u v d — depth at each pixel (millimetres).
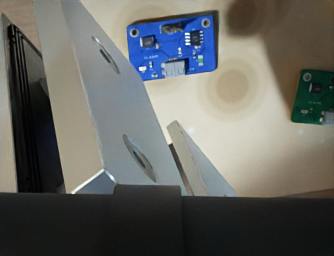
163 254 74
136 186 88
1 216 81
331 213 82
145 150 164
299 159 327
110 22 296
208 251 76
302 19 308
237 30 305
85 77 155
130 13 296
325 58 315
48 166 160
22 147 154
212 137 318
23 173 147
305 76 316
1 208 83
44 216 81
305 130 323
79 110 143
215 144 319
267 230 78
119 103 170
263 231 78
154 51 300
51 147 170
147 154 163
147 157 161
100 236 78
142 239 76
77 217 81
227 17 303
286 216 81
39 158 158
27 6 295
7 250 76
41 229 79
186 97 310
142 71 303
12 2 294
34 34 299
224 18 303
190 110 312
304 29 309
